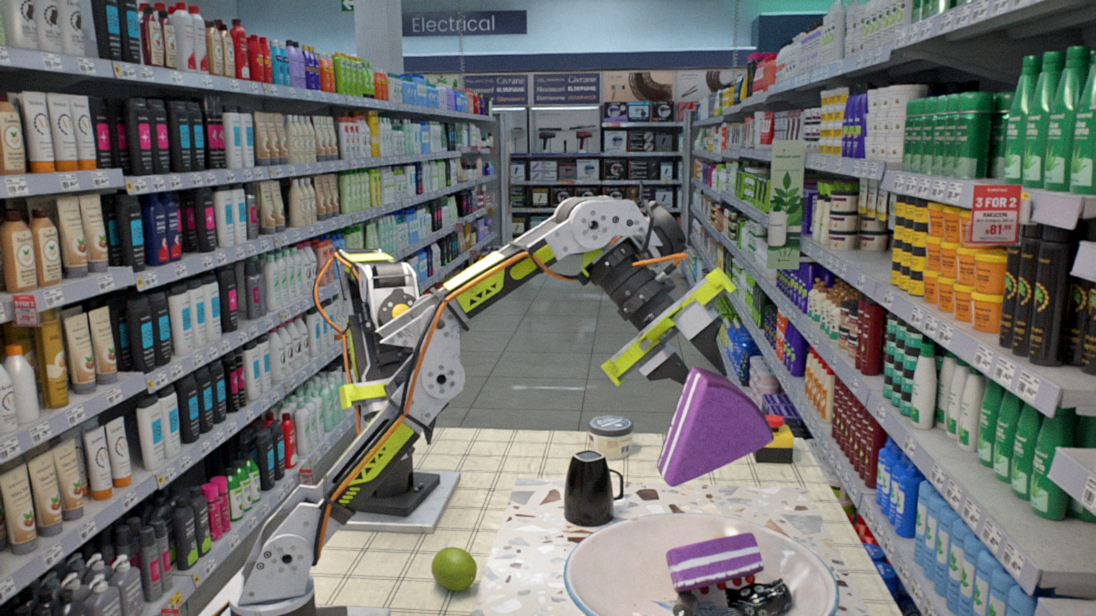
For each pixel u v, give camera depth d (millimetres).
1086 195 1167
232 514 2746
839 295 2587
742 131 4816
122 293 2425
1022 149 1369
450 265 6259
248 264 3017
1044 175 1302
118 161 2328
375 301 1204
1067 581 1235
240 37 2898
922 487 1779
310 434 3390
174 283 2619
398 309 1171
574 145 10615
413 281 1226
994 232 1276
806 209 2982
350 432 3866
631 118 10066
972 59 1931
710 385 932
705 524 1133
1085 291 1269
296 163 3400
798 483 1478
